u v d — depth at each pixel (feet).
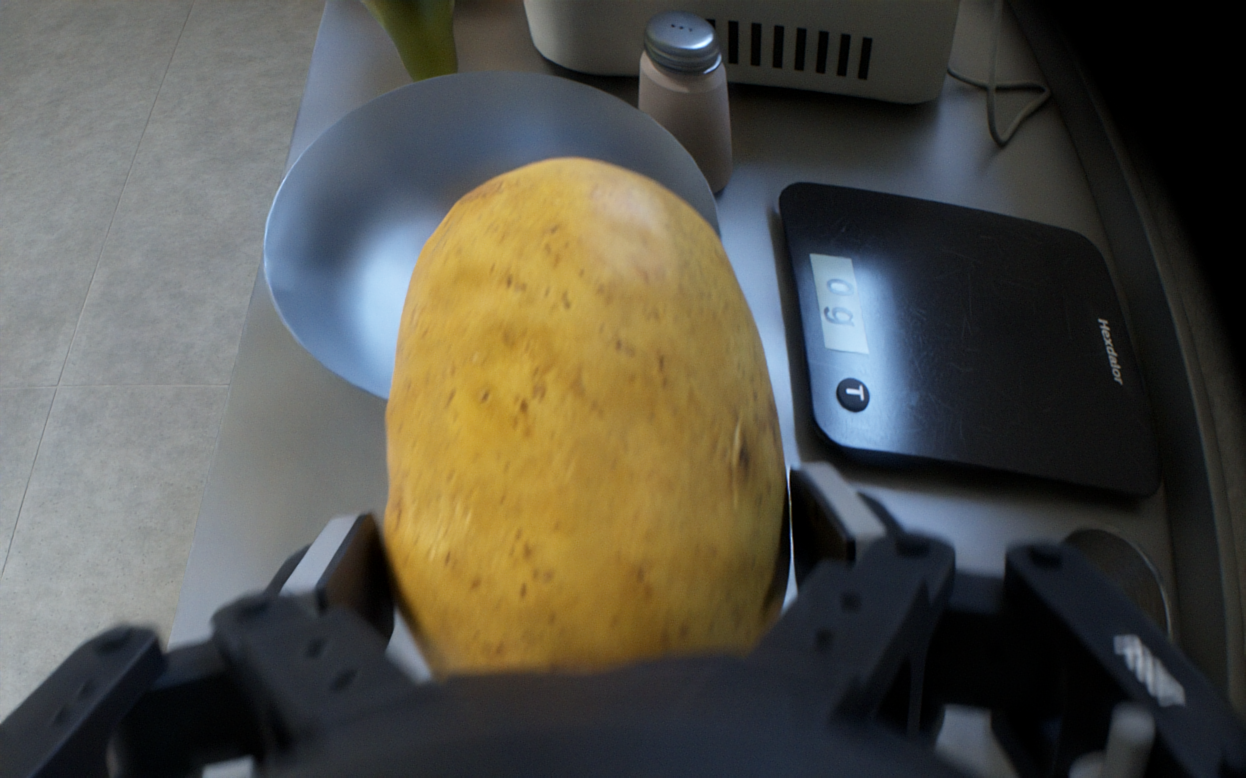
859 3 1.068
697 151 1.306
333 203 1.464
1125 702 0.188
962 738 1.088
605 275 0.392
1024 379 1.077
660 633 0.413
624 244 0.393
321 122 1.769
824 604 0.258
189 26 5.970
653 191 0.407
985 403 1.105
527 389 0.417
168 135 5.704
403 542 0.495
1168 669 0.184
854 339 1.214
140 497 5.058
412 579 0.490
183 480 4.984
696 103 1.207
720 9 1.230
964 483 1.152
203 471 4.952
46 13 6.685
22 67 6.547
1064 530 1.061
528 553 0.428
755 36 1.257
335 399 1.601
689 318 0.391
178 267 5.362
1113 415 0.993
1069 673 0.228
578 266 0.397
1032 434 1.061
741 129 1.417
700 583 0.405
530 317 0.411
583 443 0.406
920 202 1.196
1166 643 0.193
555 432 0.412
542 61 1.612
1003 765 1.050
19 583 5.220
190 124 5.661
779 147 1.380
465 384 0.439
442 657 0.494
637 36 1.373
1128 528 1.003
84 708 0.377
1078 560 0.256
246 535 1.602
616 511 0.405
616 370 0.396
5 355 5.695
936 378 1.147
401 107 1.386
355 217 1.500
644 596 0.408
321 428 1.598
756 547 0.411
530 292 0.410
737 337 0.399
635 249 0.392
